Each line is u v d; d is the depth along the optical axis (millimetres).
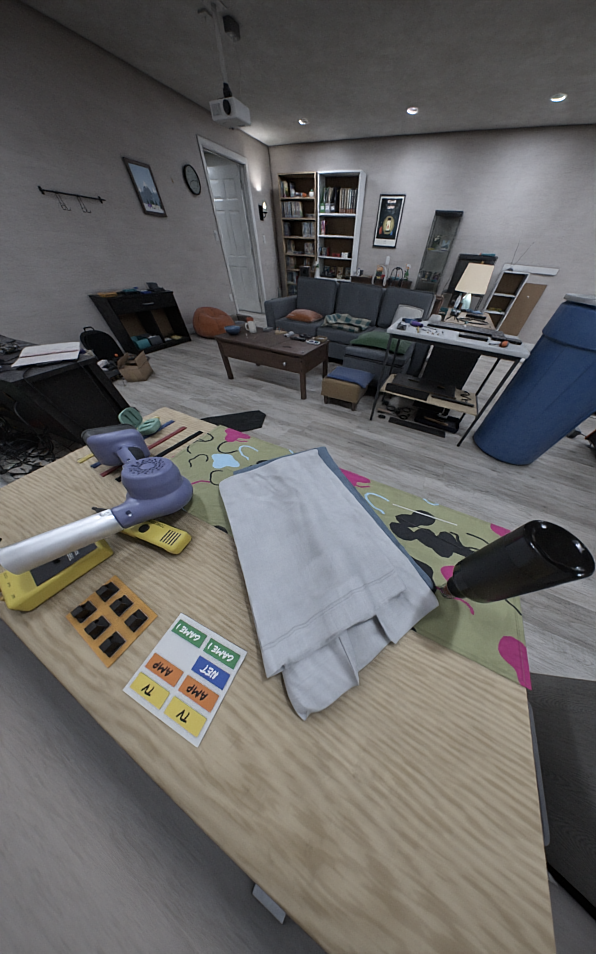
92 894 115
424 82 1996
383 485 409
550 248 3025
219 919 134
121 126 2111
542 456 1720
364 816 164
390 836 159
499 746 193
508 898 144
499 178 2809
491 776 181
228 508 323
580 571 136
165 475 288
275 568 276
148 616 247
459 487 1431
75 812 143
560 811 489
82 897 113
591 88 1881
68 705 214
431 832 161
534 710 634
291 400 2117
